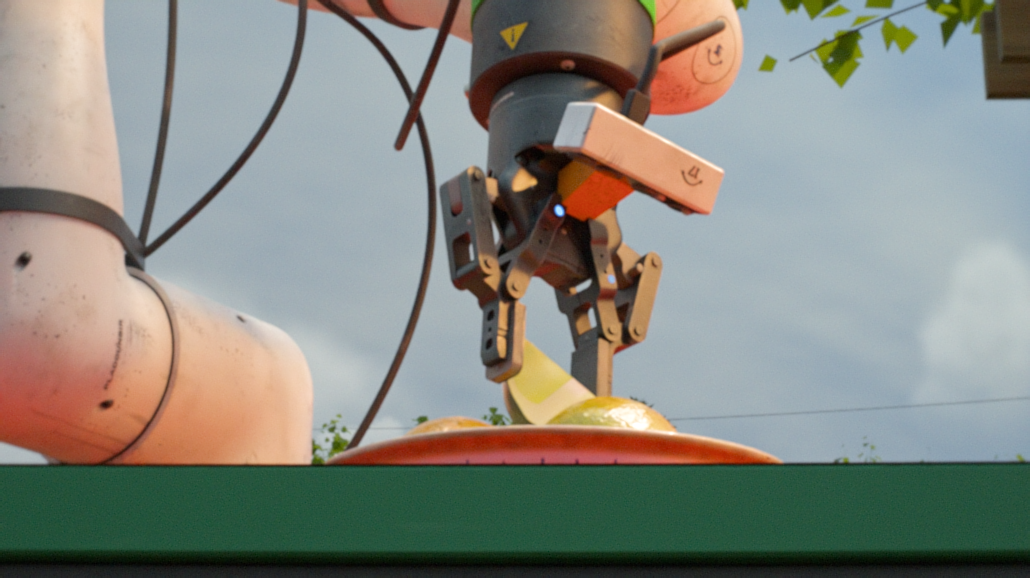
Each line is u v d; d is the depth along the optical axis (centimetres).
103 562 67.8
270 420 134.8
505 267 105.6
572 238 107.8
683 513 66.0
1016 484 65.6
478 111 113.4
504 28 110.3
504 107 109.7
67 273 122.0
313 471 67.2
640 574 66.5
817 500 65.9
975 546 65.1
